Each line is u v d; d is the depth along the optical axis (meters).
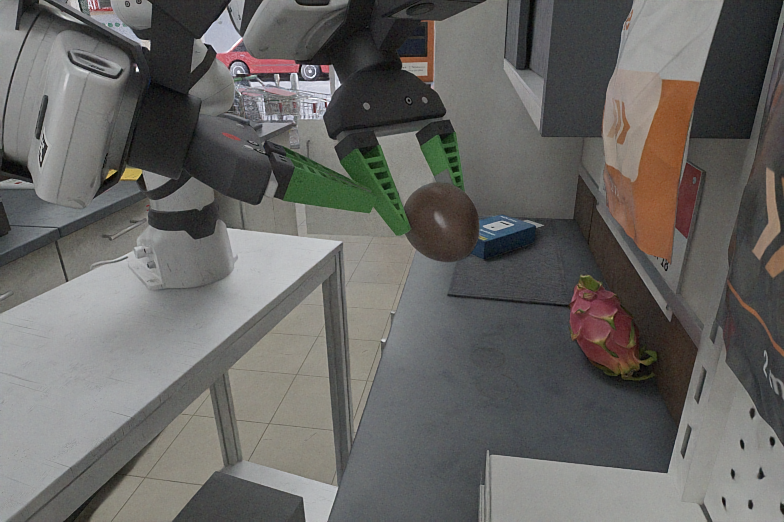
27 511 0.499
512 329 0.728
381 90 0.407
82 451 0.562
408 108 0.420
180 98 0.303
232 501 1.256
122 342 0.766
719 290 0.339
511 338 0.706
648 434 0.532
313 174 0.332
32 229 1.294
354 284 2.929
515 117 1.119
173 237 0.908
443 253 0.382
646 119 0.204
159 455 1.744
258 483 1.433
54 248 1.318
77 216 1.385
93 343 0.765
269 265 1.017
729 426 0.348
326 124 0.392
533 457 0.506
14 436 0.585
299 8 0.358
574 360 0.656
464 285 0.851
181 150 0.301
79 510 1.528
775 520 0.291
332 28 0.401
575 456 0.506
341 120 0.378
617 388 0.602
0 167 0.270
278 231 2.809
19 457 0.555
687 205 0.539
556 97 0.329
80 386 0.669
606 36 0.311
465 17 1.061
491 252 0.950
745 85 0.308
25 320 0.834
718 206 0.481
